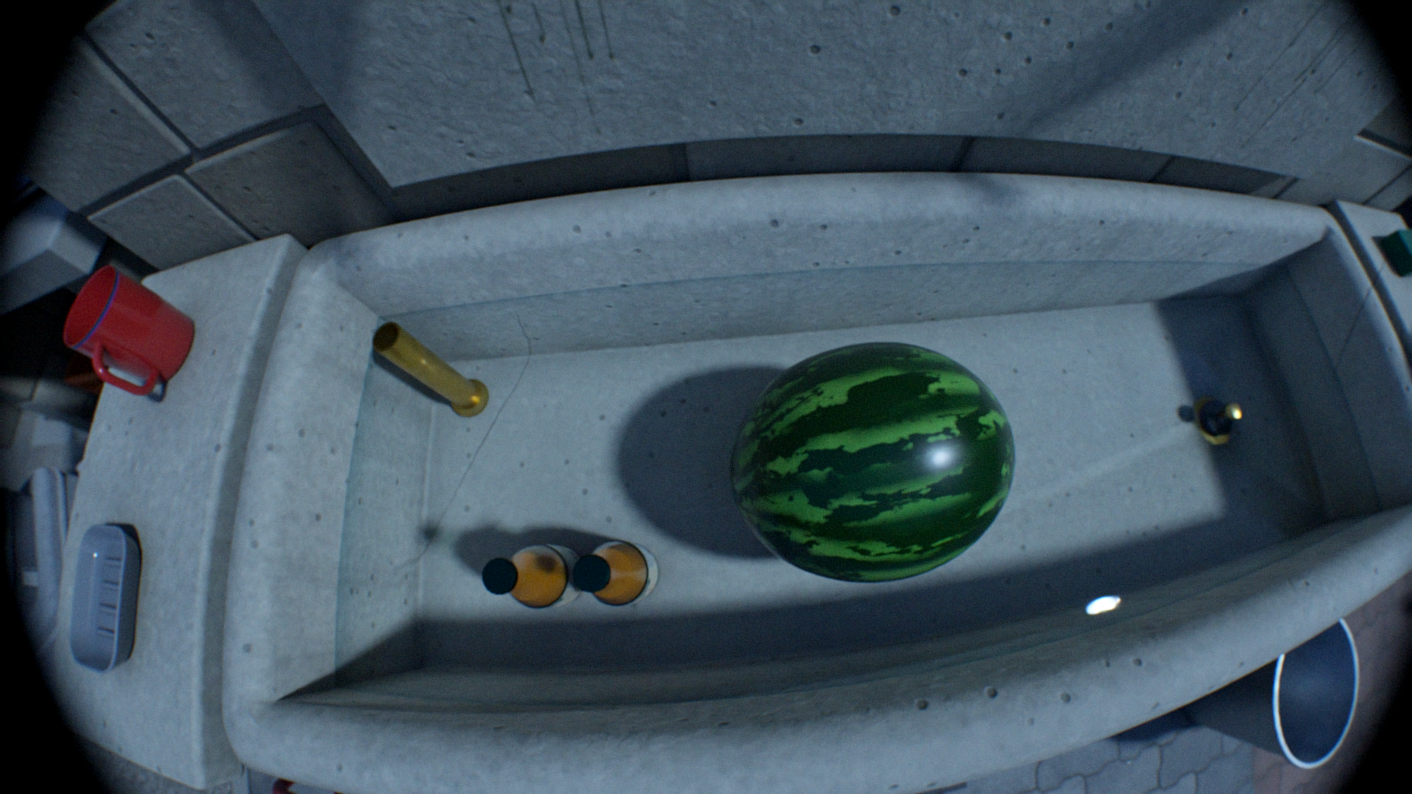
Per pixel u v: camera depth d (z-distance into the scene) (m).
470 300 0.441
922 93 0.313
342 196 0.360
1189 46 0.248
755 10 0.253
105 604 0.237
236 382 0.319
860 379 0.369
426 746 0.240
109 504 0.275
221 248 0.379
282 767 0.221
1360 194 0.388
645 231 0.386
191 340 0.331
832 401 0.363
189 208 0.321
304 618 0.301
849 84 0.306
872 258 0.440
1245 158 0.346
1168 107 0.305
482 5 0.227
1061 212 0.391
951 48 0.277
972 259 0.449
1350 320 0.376
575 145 0.337
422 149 0.315
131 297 0.265
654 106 0.314
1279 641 0.234
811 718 0.258
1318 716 0.493
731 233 0.392
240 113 0.258
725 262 0.430
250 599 0.265
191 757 0.206
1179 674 0.236
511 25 0.242
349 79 0.248
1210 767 0.644
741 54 0.281
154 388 0.317
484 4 0.226
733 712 0.285
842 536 0.345
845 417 0.352
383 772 0.226
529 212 0.380
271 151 0.297
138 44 0.178
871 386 0.362
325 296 0.372
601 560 0.343
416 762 0.230
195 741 0.213
